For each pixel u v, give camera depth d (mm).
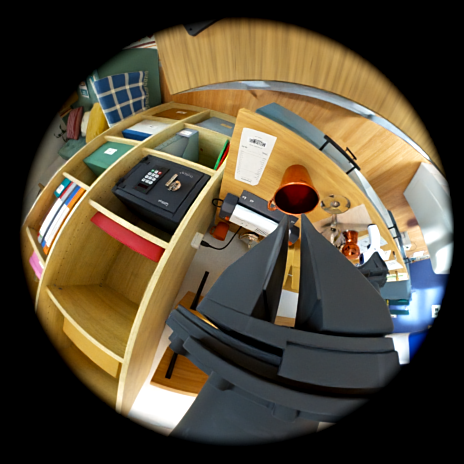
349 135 481
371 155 488
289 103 491
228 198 378
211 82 136
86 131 337
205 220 518
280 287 65
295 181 173
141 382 183
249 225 427
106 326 184
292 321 539
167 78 121
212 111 641
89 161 281
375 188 667
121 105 309
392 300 494
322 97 322
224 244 704
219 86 249
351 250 290
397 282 463
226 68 106
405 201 514
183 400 260
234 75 118
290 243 423
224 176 336
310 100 419
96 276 329
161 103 575
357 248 280
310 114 501
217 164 448
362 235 311
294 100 461
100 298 273
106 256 383
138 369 166
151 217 391
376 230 228
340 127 473
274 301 52
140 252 273
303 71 80
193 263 613
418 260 808
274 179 286
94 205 233
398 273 358
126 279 447
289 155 212
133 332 158
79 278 232
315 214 338
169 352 364
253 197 368
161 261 239
